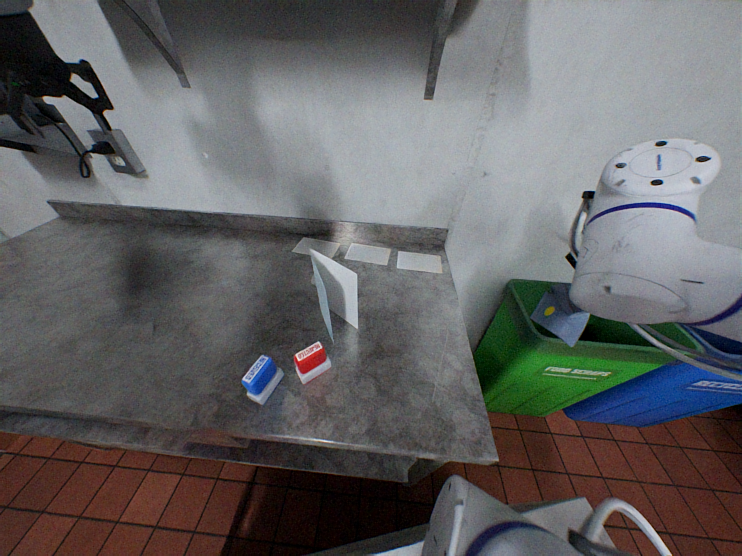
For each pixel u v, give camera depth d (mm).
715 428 1220
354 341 521
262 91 582
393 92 561
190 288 622
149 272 663
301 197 769
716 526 954
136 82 592
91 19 519
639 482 1051
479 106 565
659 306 251
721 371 247
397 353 502
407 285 657
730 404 923
